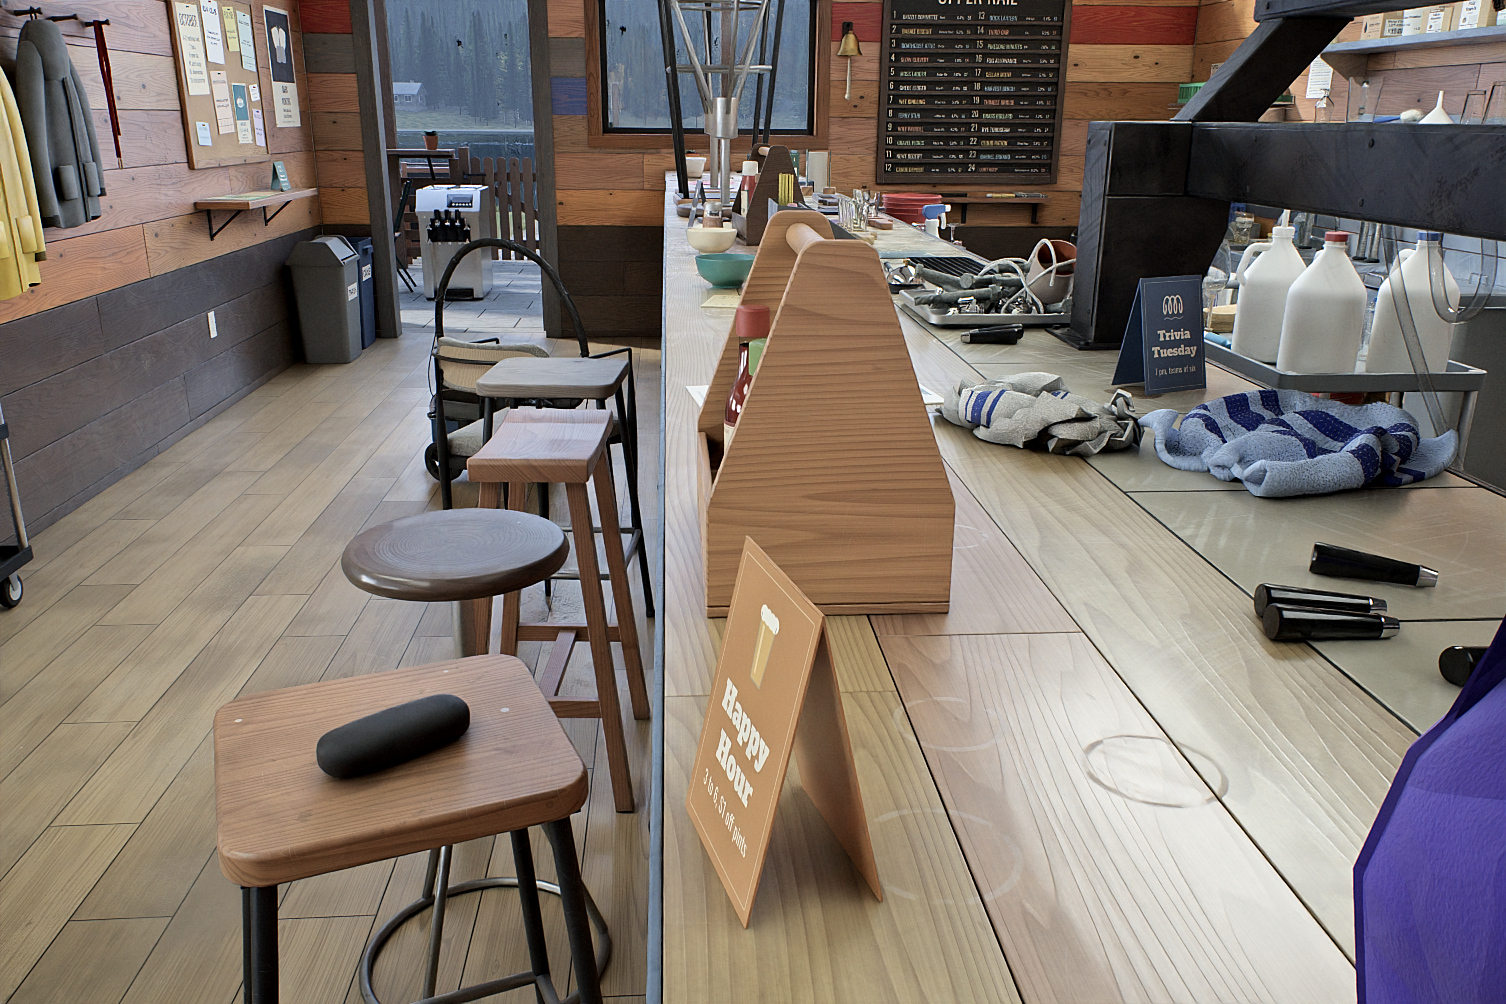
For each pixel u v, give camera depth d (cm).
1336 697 71.8
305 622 339.6
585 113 733.6
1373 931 22.9
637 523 333.3
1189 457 119.5
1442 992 20.2
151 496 449.0
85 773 261.9
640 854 234.4
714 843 55.3
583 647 325.1
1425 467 116.4
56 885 224.3
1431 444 121.8
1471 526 102.4
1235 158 159.7
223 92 578.4
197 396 544.4
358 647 324.0
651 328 777.7
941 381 156.7
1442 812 20.8
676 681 73.0
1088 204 181.1
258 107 628.1
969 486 112.2
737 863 52.4
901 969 48.5
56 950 207.1
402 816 110.6
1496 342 421.6
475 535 185.3
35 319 407.8
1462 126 115.1
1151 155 172.9
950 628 80.9
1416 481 114.6
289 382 639.6
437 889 187.1
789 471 79.2
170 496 449.2
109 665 312.6
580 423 256.5
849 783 51.4
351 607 350.1
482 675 138.4
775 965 48.7
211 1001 195.4
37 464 407.5
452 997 157.0
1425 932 20.7
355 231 745.6
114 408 463.7
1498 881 18.5
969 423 130.1
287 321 673.4
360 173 735.3
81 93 417.8
